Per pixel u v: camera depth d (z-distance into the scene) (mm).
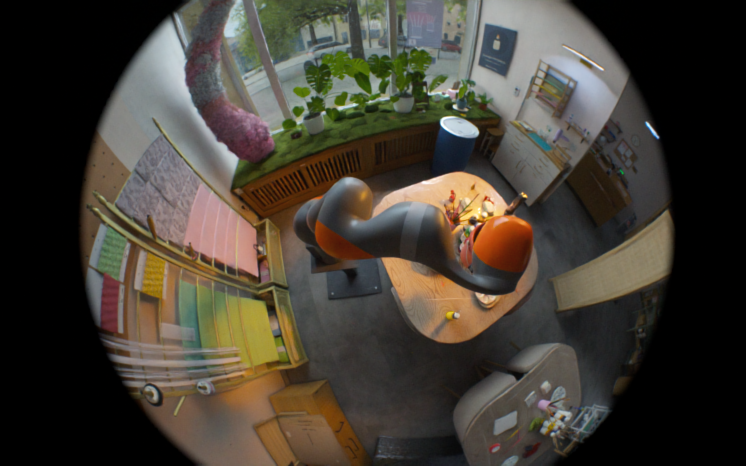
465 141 1572
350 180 437
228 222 1226
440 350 1291
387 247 362
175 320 458
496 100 1892
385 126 1774
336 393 1132
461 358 1224
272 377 1011
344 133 1748
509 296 805
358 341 1389
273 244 1703
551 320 1197
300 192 2055
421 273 929
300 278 1700
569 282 1088
